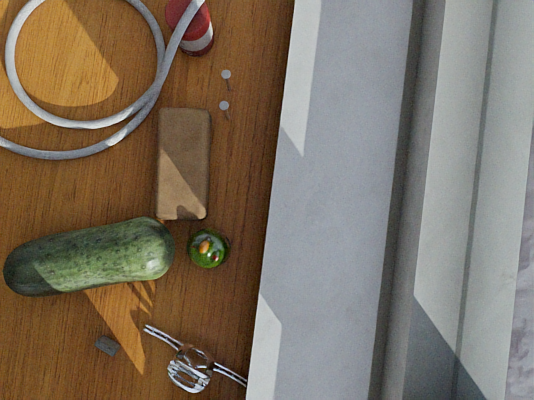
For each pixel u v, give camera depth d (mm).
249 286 395
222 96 401
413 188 323
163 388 392
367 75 349
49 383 392
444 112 302
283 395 340
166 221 397
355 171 347
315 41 350
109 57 402
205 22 350
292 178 346
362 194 346
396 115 348
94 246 347
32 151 392
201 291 395
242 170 399
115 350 379
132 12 404
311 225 345
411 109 348
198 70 402
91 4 404
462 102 302
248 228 397
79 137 400
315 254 344
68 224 397
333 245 345
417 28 351
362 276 344
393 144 347
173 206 368
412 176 328
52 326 393
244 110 401
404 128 348
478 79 303
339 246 344
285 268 344
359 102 349
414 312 297
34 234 396
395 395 307
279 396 340
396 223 345
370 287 343
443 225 299
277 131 400
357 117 348
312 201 346
